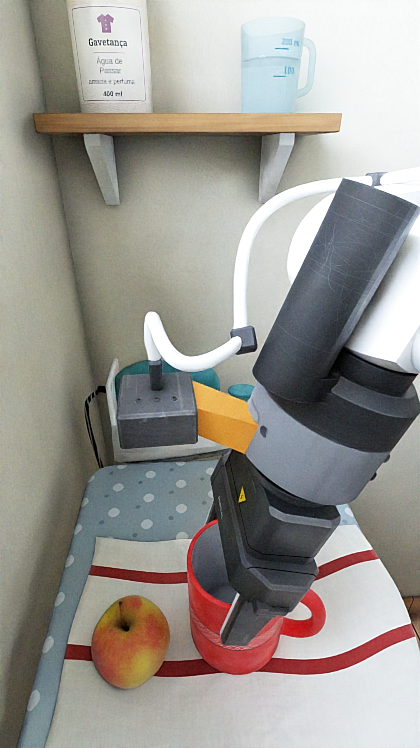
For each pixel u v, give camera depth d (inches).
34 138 18.14
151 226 23.30
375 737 11.09
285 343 6.90
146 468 20.57
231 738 11.09
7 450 14.21
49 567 17.95
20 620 14.73
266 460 8.66
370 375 7.59
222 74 19.95
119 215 22.87
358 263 6.04
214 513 13.23
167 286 25.16
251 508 9.65
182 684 12.22
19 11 16.91
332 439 7.80
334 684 12.20
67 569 15.66
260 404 8.87
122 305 25.56
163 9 18.56
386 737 11.09
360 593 14.69
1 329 14.11
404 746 10.91
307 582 9.32
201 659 12.82
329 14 19.09
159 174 21.98
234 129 16.60
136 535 17.00
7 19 15.63
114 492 19.14
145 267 24.46
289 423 8.15
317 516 9.13
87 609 14.19
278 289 25.80
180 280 25.03
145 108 17.60
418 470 35.08
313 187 9.03
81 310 25.47
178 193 22.53
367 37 19.64
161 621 12.08
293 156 22.02
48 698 11.95
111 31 15.89
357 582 15.06
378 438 7.79
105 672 11.22
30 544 15.92
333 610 14.16
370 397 7.48
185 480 19.82
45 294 18.82
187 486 19.46
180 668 12.60
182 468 20.56
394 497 36.61
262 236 24.05
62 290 21.55
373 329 7.12
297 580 9.27
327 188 9.14
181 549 16.28
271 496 9.16
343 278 6.17
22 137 16.72
